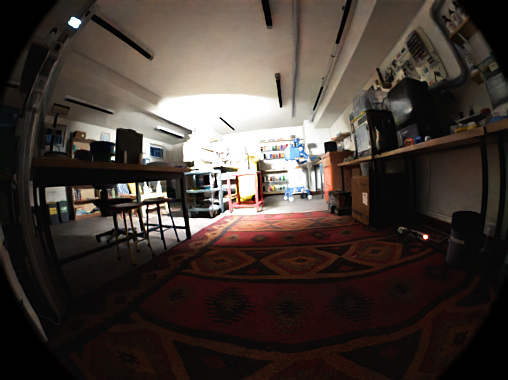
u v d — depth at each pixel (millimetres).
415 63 784
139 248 1277
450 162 716
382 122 1320
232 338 427
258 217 2511
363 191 1594
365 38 1070
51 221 1368
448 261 420
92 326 252
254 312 584
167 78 2103
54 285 308
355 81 2011
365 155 1561
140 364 202
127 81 1758
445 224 756
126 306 487
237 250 1319
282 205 3474
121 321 375
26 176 185
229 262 1102
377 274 675
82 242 1118
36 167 250
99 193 2788
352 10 907
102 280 632
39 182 278
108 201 1235
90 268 708
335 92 2458
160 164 1285
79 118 2143
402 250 816
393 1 429
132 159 1043
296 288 739
